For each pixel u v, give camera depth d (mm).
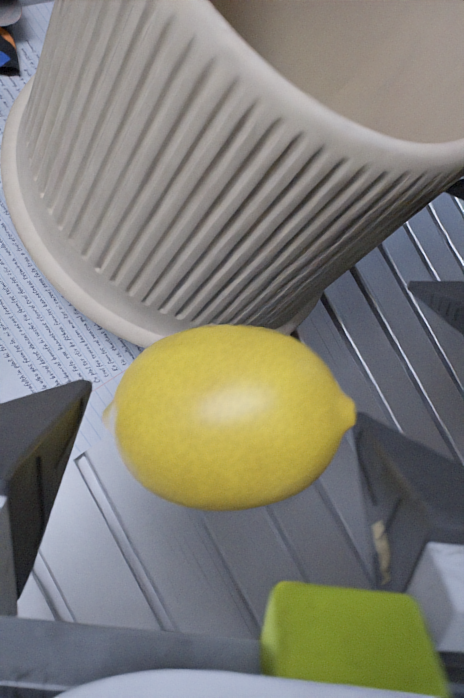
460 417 526
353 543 430
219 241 255
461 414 528
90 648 77
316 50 383
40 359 357
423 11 314
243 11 376
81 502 343
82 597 328
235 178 217
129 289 315
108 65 214
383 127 362
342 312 495
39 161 300
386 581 110
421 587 95
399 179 215
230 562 377
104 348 380
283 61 405
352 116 389
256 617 375
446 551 93
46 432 111
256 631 383
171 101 200
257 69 179
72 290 333
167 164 223
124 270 300
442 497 103
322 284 322
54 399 130
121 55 203
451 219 614
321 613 73
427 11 312
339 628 71
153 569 352
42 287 372
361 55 361
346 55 370
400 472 113
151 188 239
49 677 73
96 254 300
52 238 320
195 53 182
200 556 368
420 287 245
